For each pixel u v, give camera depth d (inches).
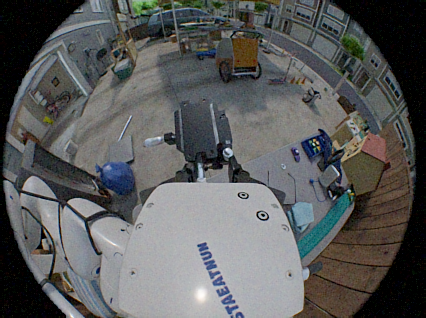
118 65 69.99
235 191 3.39
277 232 2.07
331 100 75.13
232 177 5.42
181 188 3.57
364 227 11.08
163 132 57.25
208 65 81.36
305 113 63.55
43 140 70.18
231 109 61.95
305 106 66.27
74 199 4.56
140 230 2.16
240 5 73.57
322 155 20.72
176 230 2.16
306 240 15.02
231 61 56.24
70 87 83.30
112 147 53.33
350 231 15.29
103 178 34.29
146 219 2.44
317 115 63.98
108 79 89.32
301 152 20.90
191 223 2.33
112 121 62.35
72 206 3.88
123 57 84.03
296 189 18.44
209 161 9.63
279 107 63.84
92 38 49.76
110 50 117.95
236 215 2.52
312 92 58.71
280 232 2.07
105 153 54.25
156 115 61.49
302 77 84.25
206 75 74.89
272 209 2.70
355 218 17.15
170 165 51.34
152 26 108.29
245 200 3.00
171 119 60.00
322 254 17.52
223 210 2.66
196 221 2.38
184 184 3.81
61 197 19.01
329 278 9.12
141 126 59.22
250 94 67.06
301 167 19.81
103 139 57.70
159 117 60.85
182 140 5.97
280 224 2.27
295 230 15.51
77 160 53.45
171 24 118.64
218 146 6.28
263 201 2.97
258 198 3.08
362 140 18.58
